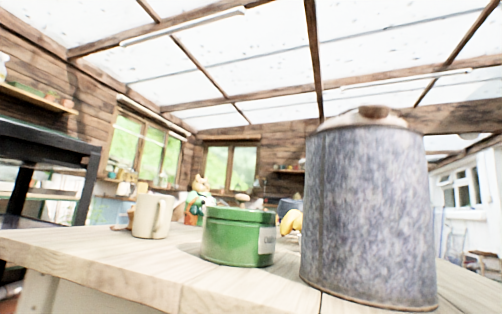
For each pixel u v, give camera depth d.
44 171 2.217
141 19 1.983
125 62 2.584
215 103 3.280
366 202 0.259
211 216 0.367
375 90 2.980
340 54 2.330
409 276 0.238
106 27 2.086
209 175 10.780
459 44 2.099
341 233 0.264
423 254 0.247
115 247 0.384
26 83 2.079
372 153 0.269
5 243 0.375
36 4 1.871
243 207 0.410
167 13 1.913
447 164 4.847
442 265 0.516
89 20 2.014
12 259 0.359
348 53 2.312
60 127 2.343
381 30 2.010
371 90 2.983
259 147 4.132
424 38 2.082
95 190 2.696
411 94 3.046
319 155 0.312
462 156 4.221
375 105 0.283
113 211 2.532
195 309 0.239
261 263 0.346
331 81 2.752
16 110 2.015
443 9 1.786
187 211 0.830
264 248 0.352
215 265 0.334
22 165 1.250
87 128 2.599
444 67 2.363
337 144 0.293
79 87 2.513
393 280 0.237
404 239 0.246
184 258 0.357
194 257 0.369
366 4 1.766
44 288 0.403
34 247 0.348
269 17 1.916
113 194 2.918
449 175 5.146
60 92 2.339
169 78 2.872
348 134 0.287
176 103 3.543
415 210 0.255
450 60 2.290
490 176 3.537
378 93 3.050
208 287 0.246
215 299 0.234
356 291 0.244
